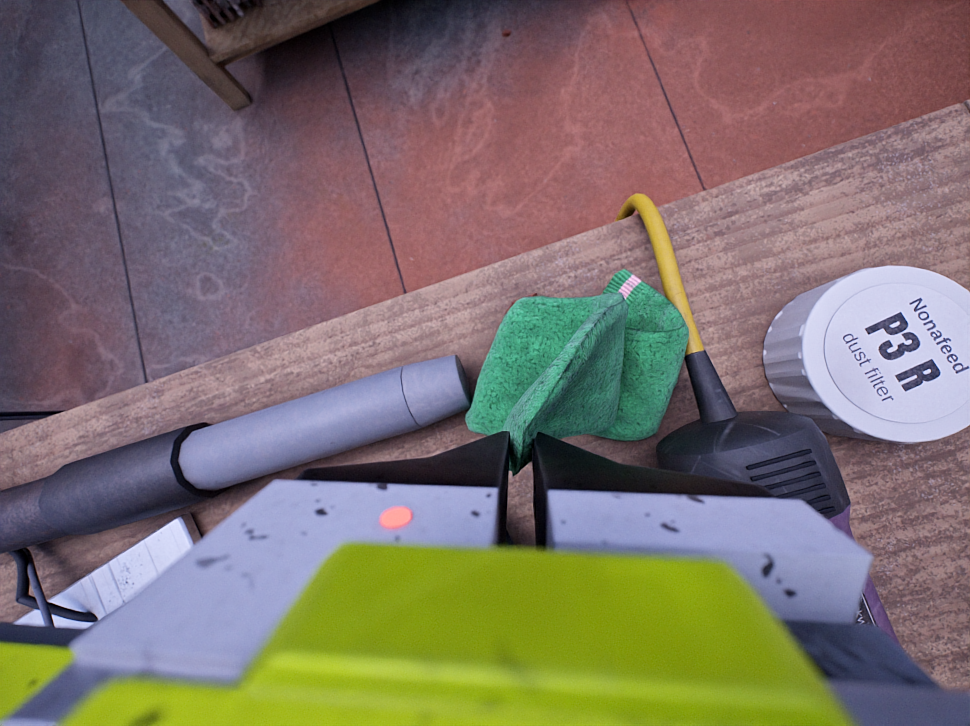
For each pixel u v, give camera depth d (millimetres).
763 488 59
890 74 972
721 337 202
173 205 1209
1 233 1284
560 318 186
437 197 1097
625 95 1055
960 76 950
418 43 1155
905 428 161
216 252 1171
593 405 156
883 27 986
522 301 190
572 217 1040
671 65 1049
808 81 997
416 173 1113
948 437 185
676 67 1047
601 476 64
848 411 164
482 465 71
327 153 1155
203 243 1181
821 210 202
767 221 205
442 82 1132
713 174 1005
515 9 1124
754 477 133
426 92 1135
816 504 131
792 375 177
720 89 1025
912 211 197
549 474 65
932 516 182
